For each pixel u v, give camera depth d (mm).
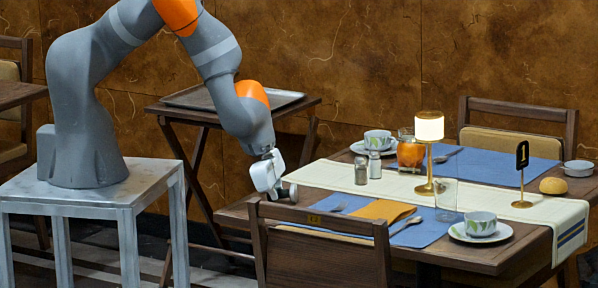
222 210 4554
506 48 5493
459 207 4530
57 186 4690
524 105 5105
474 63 5575
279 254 4283
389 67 5763
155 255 6363
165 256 6350
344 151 5086
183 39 4433
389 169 4893
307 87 5978
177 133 6374
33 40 6643
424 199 4606
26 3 6606
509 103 5132
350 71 5857
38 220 6383
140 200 4609
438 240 4278
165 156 6441
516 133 5102
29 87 5965
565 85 5414
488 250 4196
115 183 4706
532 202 4561
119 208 4536
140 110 6442
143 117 6444
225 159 6282
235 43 4477
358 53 5816
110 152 4697
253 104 4468
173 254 4982
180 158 5889
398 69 5746
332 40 5860
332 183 4768
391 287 4133
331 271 4207
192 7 4383
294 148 6089
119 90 6471
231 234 6355
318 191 4701
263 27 6007
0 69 6209
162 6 4372
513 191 4658
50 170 4725
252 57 6073
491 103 5161
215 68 4442
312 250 4228
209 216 6101
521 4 5416
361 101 5868
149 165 4871
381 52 5763
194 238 6463
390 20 5706
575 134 5043
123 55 4615
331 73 5903
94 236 6594
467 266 4140
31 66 6221
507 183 4727
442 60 5639
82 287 6047
